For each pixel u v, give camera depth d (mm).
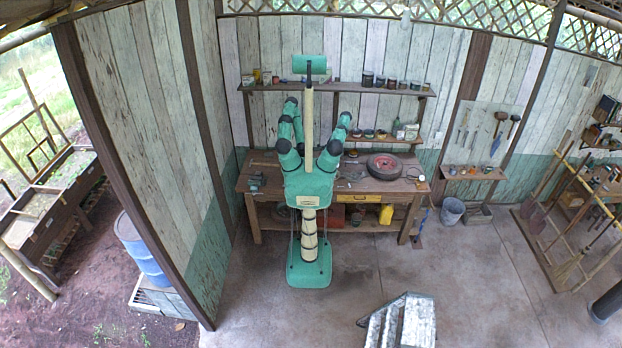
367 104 2666
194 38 1802
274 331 2258
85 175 2831
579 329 2046
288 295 2553
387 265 2847
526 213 3251
